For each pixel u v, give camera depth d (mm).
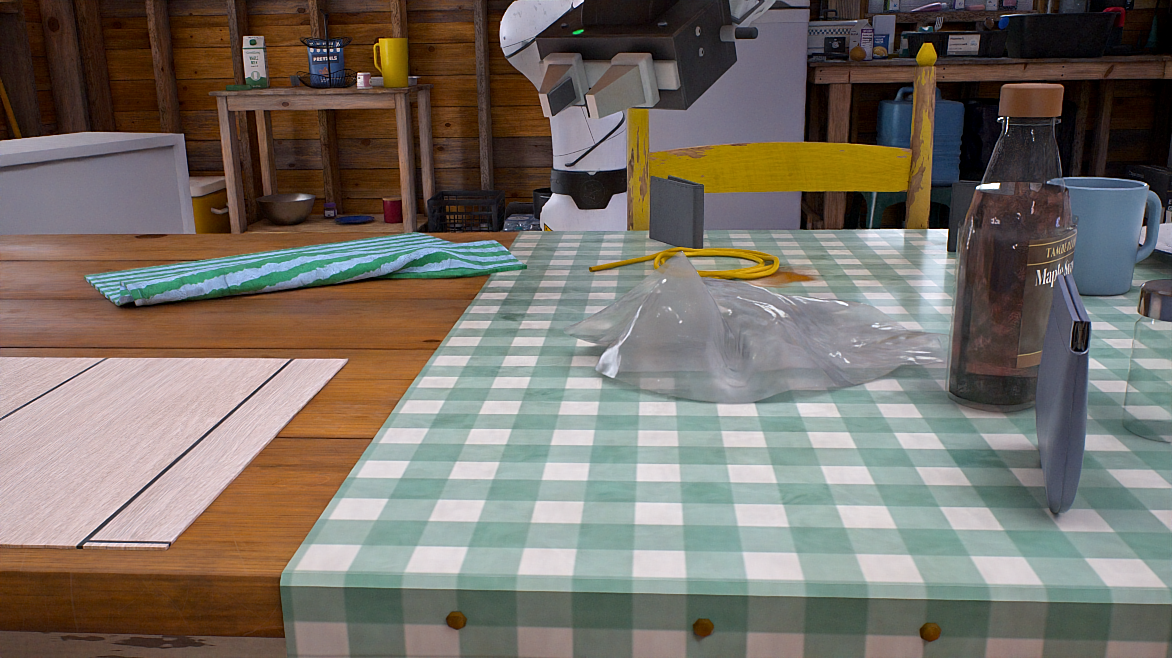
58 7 4995
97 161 2501
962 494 517
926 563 450
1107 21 4139
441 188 5320
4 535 490
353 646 455
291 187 5375
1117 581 432
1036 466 549
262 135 5065
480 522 496
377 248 1164
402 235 1242
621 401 661
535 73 1457
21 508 519
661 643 444
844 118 4285
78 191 2458
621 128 1497
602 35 713
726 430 608
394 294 965
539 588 441
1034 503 506
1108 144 5025
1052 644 431
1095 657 431
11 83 4694
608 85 680
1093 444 577
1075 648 430
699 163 1296
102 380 720
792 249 1132
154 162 2667
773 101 4143
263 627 459
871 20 4806
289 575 451
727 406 648
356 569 454
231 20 5015
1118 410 629
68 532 492
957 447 577
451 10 5083
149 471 562
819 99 4794
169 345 809
